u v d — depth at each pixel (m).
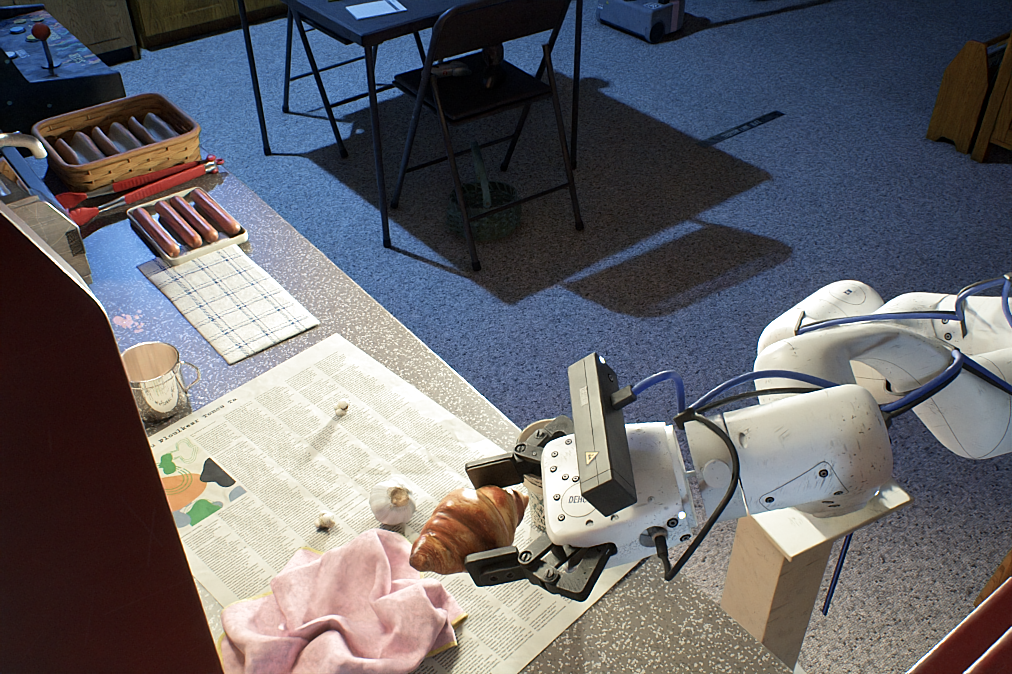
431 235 3.184
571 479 0.713
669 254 3.090
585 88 4.056
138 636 0.255
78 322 0.200
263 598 0.977
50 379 0.202
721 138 3.699
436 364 1.265
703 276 2.995
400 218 3.267
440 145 3.671
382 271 3.025
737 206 3.315
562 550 0.698
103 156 1.617
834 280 2.975
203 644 0.272
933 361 0.777
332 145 3.675
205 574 1.004
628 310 2.862
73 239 1.336
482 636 0.945
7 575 0.220
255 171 3.523
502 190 3.210
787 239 3.154
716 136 3.712
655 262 3.056
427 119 3.841
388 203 3.343
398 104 3.947
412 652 0.906
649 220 3.249
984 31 4.516
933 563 2.139
